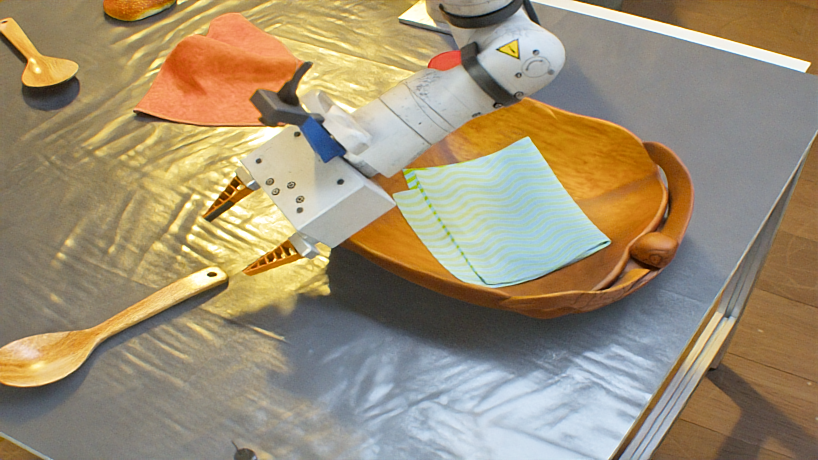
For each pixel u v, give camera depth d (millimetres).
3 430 917
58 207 1123
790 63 1262
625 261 961
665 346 959
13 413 930
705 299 997
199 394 941
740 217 1072
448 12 892
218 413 926
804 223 2079
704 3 2653
